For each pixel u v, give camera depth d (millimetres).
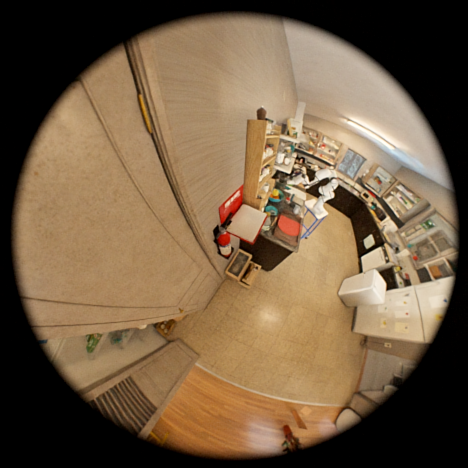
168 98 85
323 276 1552
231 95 178
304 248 1901
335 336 867
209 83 107
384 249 891
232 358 898
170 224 310
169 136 144
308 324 1112
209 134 242
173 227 328
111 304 146
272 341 1035
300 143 2171
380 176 1075
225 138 309
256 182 618
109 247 137
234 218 719
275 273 1656
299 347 910
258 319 1257
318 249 1878
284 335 1070
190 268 547
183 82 74
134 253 211
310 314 1205
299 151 2474
